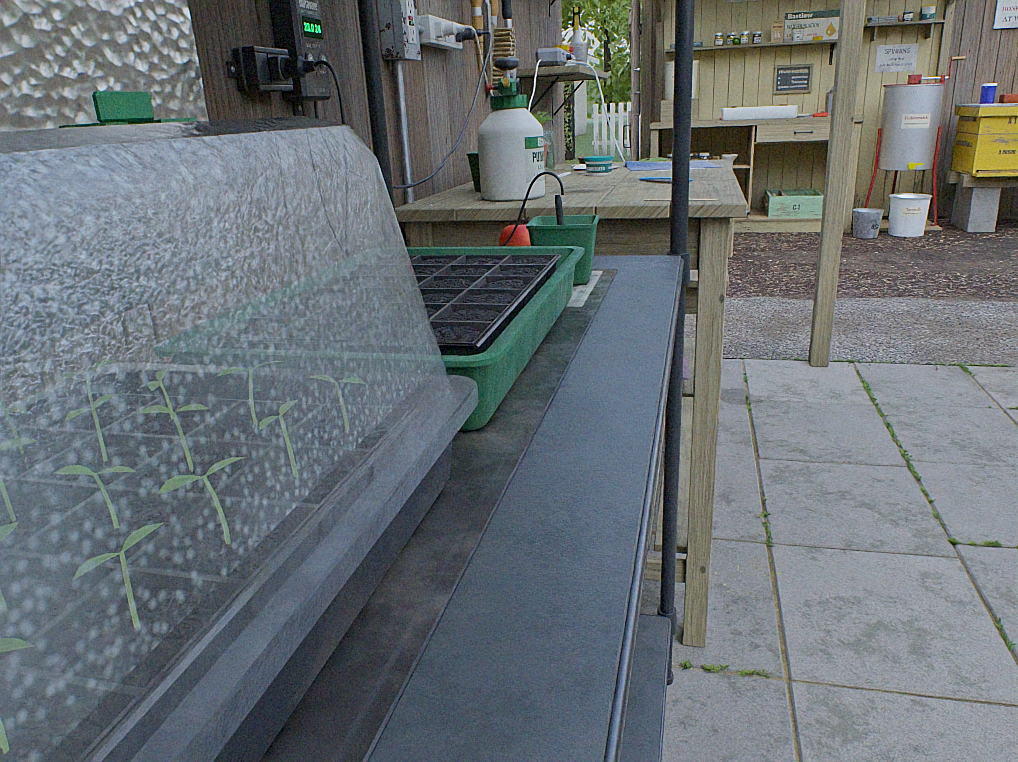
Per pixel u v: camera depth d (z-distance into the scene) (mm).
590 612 322
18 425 412
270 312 631
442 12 1493
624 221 1191
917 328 3295
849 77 2507
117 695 206
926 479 2011
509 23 1828
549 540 377
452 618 322
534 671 289
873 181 5644
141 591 258
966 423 2334
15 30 562
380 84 1090
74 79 619
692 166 1765
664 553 1253
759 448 2240
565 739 257
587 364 631
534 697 276
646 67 6156
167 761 180
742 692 1321
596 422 514
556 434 499
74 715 203
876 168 5608
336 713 269
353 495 336
